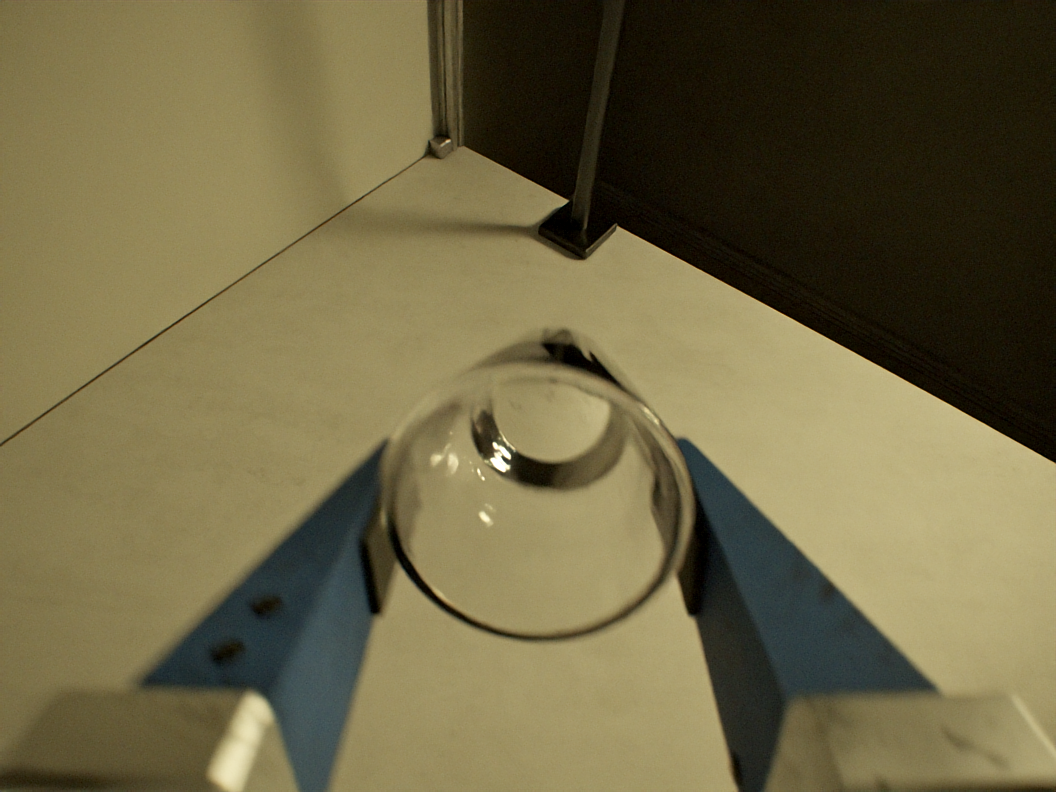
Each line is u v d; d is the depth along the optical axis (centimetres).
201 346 54.8
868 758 5.7
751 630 7.9
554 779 38.5
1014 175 106.9
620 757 39.4
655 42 132.1
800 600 8.2
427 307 59.3
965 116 106.0
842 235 133.7
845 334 146.5
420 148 71.0
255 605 8.2
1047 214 107.4
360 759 38.3
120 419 50.2
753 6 115.9
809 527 49.5
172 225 50.6
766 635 7.6
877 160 119.7
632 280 63.5
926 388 142.0
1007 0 92.8
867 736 5.9
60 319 46.9
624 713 40.9
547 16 110.3
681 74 133.1
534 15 107.3
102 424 49.8
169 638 41.3
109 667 39.9
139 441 49.2
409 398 53.4
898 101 111.0
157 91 43.8
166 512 46.1
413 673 41.3
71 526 44.9
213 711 6.2
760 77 123.4
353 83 58.0
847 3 106.3
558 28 114.9
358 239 63.8
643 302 61.8
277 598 8.3
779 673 7.1
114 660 40.2
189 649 7.5
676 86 135.5
